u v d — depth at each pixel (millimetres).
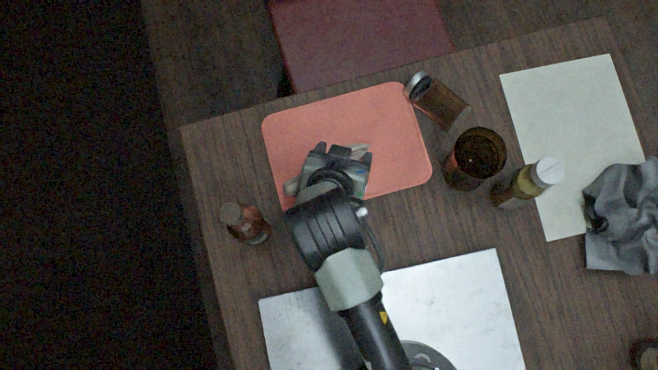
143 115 1488
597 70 892
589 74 891
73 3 1169
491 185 860
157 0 1778
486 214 851
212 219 863
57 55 1019
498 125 879
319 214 463
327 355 803
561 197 852
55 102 961
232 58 1727
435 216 853
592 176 857
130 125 1354
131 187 1244
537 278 829
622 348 804
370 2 1228
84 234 941
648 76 1674
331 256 464
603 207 816
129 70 1465
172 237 1453
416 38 1208
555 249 837
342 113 889
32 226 777
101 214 1037
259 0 1765
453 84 895
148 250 1242
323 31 1218
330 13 1226
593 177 857
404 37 1209
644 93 1663
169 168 1609
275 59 1722
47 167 870
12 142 781
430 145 876
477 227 848
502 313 806
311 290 822
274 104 897
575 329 812
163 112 1699
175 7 1771
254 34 1741
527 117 880
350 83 901
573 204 849
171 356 1194
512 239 842
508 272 832
